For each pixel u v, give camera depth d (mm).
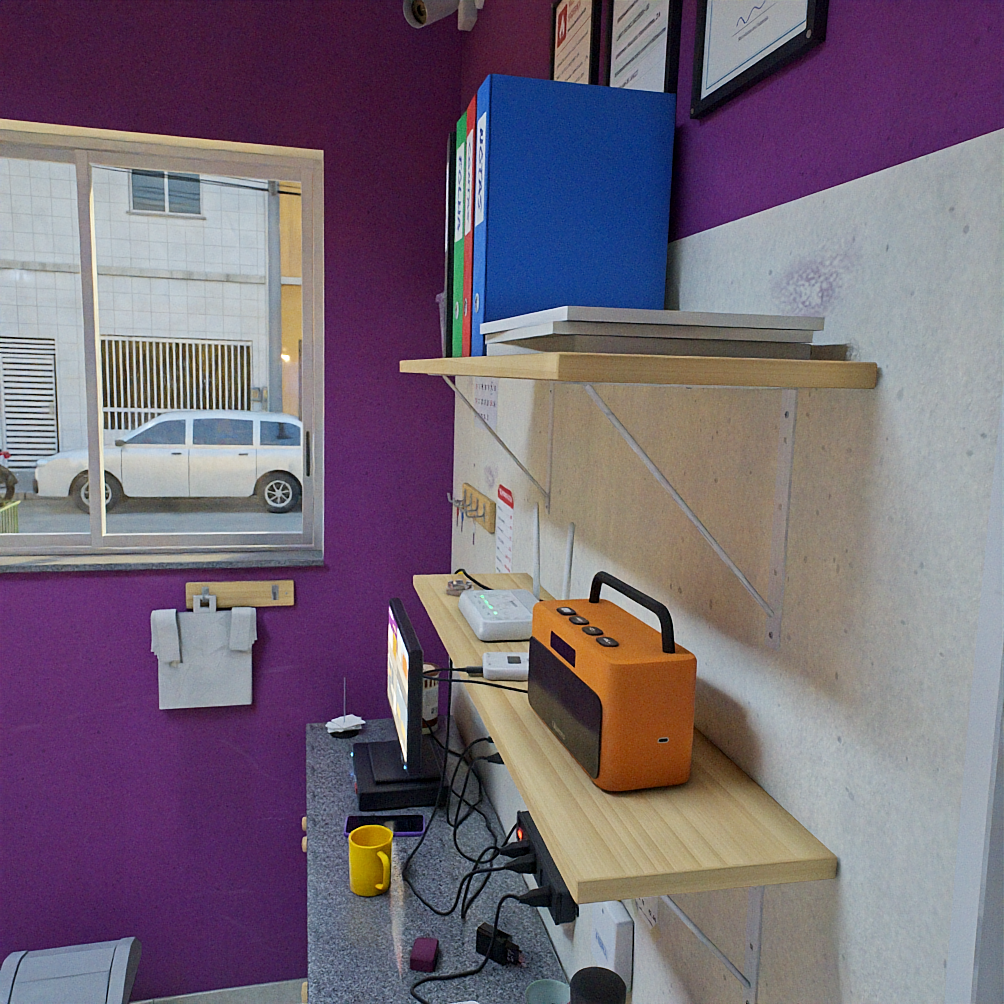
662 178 982
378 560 2494
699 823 756
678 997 1021
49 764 2376
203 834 2493
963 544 581
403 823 1846
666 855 704
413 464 2479
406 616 2038
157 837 2466
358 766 2020
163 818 2462
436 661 2573
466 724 2312
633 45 1136
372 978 1398
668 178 983
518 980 1402
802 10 758
